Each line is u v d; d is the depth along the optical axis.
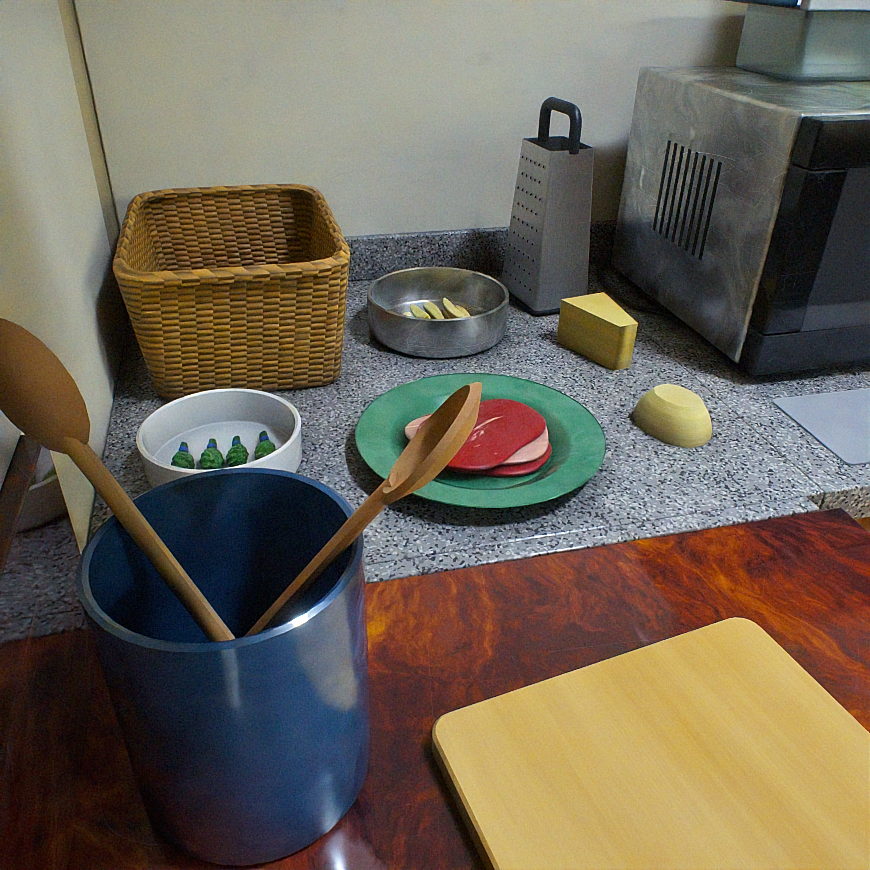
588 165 0.925
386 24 0.940
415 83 0.984
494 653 0.519
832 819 0.406
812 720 0.459
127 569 0.394
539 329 0.960
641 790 0.419
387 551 0.604
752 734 0.450
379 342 0.909
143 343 0.749
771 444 0.748
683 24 1.029
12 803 0.328
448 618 0.545
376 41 0.947
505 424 0.721
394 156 1.025
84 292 0.723
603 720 0.456
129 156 0.946
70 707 0.431
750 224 0.808
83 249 0.743
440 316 0.917
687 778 0.425
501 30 0.977
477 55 0.985
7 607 0.351
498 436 0.703
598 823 0.402
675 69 0.964
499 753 0.436
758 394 0.830
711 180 0.864
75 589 0.473
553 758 0.434
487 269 1.128
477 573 0.585
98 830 0.411
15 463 0.420
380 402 0.758
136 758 0.372
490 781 0.421
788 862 0.387
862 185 0.751
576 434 0.720
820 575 0.590
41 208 0.598
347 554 0.400
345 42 0.940
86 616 0.333
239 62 0.922
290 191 0.973
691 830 0.400
